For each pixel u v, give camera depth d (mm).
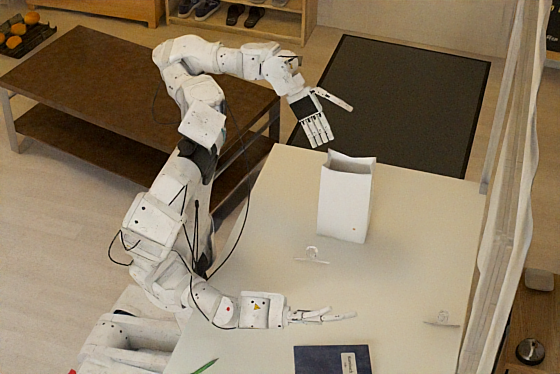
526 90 1585
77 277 3704
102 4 5263
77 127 4242
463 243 2740
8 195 4094
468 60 5085
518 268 1377
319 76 4918
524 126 1499
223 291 2566
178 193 2208
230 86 4038
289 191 2912
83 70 4122
